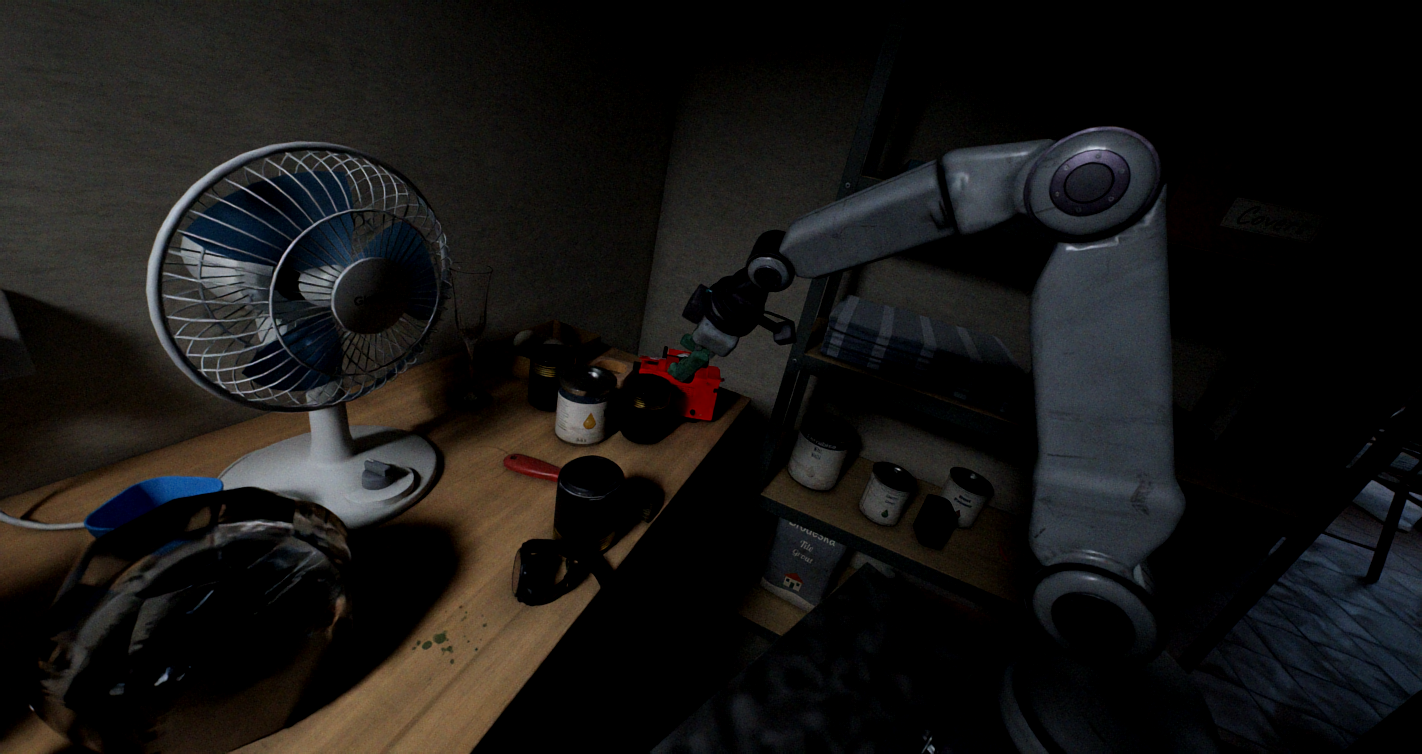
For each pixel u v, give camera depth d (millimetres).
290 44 542
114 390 502
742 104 1320
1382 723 1362
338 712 356
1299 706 1636
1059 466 322
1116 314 288
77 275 453
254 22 509
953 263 1244
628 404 740
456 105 753
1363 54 777
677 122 1402
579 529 510
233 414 609
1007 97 1101
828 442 1213
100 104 433
